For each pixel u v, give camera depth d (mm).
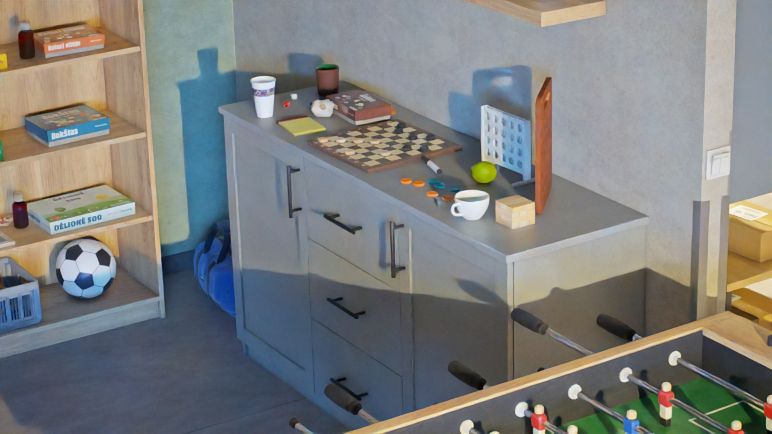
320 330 5739
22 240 6295
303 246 5715
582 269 4902
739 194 4875
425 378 5259
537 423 3965
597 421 4124
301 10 6392
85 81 6572
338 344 5656
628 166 5007
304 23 6393
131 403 5993
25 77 6438
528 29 5268
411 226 5129
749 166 4865
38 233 6353
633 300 5040
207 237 6722
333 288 5605
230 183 6068
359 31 6084
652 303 5045
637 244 4986
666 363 4240
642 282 5039
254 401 5988
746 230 5064
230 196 6089
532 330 4438
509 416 4017
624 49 4912
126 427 5833
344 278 5530
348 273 5502
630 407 4183
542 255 4810
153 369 6231
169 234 6973
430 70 5762
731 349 4198
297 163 5631
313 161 5514
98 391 6081
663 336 4224
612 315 5012
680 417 4129
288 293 5893
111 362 6290
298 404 5960
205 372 6201
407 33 5831
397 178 5301
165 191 6910
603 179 5117
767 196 7640
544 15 4828
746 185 4880
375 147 5520
